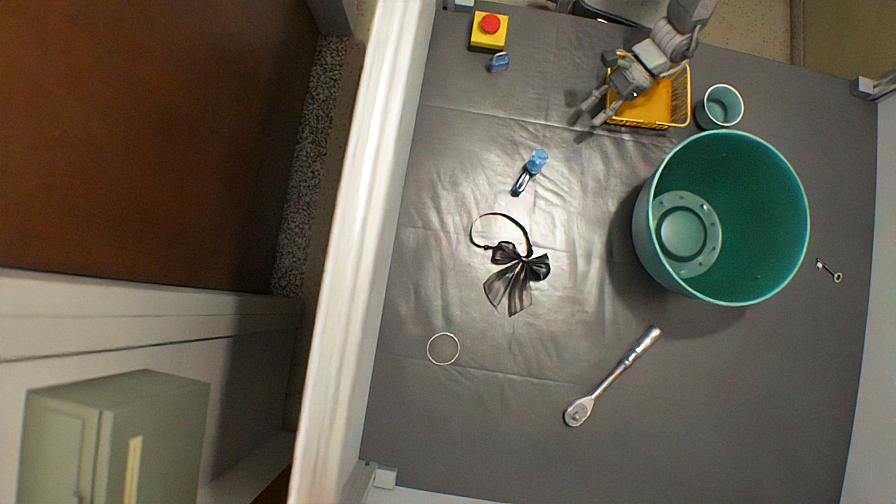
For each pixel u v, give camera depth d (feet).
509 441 3.787
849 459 3.733
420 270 3.897
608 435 3.788
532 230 3.921
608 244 3.911
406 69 2.021
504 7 4.077
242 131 4.742
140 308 2.737
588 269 3.896
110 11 2.633
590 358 3.838
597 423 3.796
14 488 1.906
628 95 3.440
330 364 1.927
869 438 3.574
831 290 3.876
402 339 3.853
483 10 4.075
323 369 1.922
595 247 3.910
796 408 3.796
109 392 2.236
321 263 6.276
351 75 6.479
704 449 3.774
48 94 2.305
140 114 3.121
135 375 2.689
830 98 4.017
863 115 4.005
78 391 2.129
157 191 3.478
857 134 3.990
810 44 6.105
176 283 3.940
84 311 2.250
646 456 3.772
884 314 3.668
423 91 4.016
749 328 3.853
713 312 3.865
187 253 4.055
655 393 3.814
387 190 2.023
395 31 2.066
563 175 3.957
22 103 2.149
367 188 2.010
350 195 1.978
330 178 6.365
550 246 3.911
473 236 3.918
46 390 2.020
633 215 3.592
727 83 4.024
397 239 3.917
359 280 1.950
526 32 4.058
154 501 2.353
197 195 4.078
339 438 1.899
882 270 3.761
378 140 2.026
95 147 2.742
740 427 3.787
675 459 3.769
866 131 3.993
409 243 3.914
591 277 3.890
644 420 3.796
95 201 2.821
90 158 2.715
